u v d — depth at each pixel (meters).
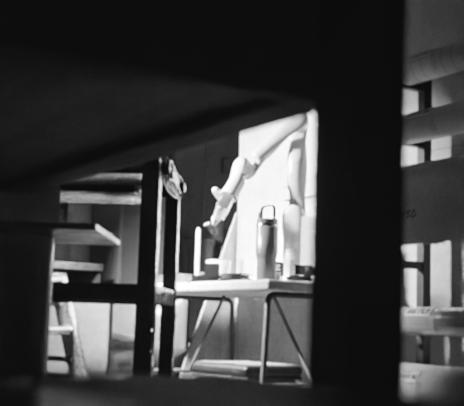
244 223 4.917
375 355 0.521
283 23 0.596
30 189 1.080
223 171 6.911
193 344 4.772
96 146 0.831
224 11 0.573
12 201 1.766
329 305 0.531
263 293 3.933
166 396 0.297
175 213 3.380
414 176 3.245
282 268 3.783
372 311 0.523
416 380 3.233
